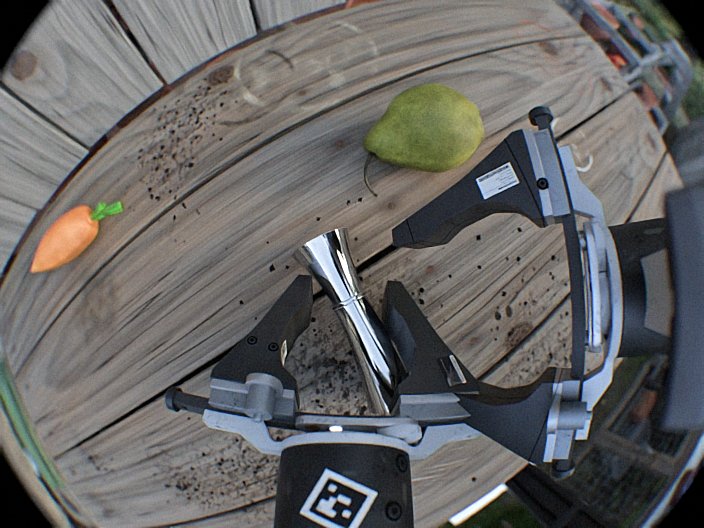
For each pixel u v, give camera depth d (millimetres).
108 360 190
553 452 90
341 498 74
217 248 209
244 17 197
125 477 174
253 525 181
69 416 175
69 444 169
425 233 142
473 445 203
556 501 249
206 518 181
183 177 213
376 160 224
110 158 210
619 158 250
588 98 257
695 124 1045
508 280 220
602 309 81
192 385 195
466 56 251
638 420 881
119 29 119
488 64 246
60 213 200
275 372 127
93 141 198
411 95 174
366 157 224
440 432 116
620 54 450
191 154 215
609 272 77
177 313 201
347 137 224
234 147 218
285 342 153
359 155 223
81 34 92
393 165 224
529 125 240
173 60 193
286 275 210
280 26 498
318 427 104
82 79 130
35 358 177
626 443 746
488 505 928
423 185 224
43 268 162
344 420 102
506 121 238
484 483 199
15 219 159
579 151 243
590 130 249
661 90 1441
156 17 136
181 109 220
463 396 123
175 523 178
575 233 100
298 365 203
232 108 222
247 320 205
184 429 190
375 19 244
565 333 219
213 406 114
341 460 86
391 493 80
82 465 167
